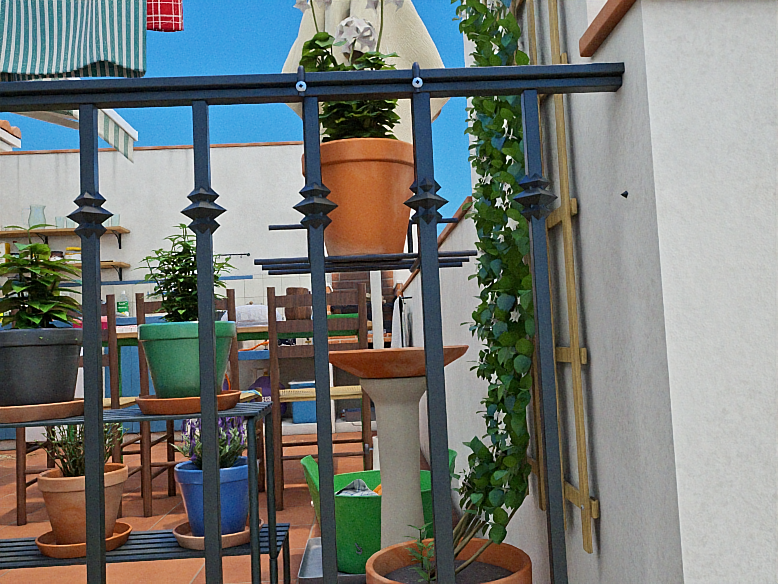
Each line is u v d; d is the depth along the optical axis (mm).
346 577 1895
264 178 5880
